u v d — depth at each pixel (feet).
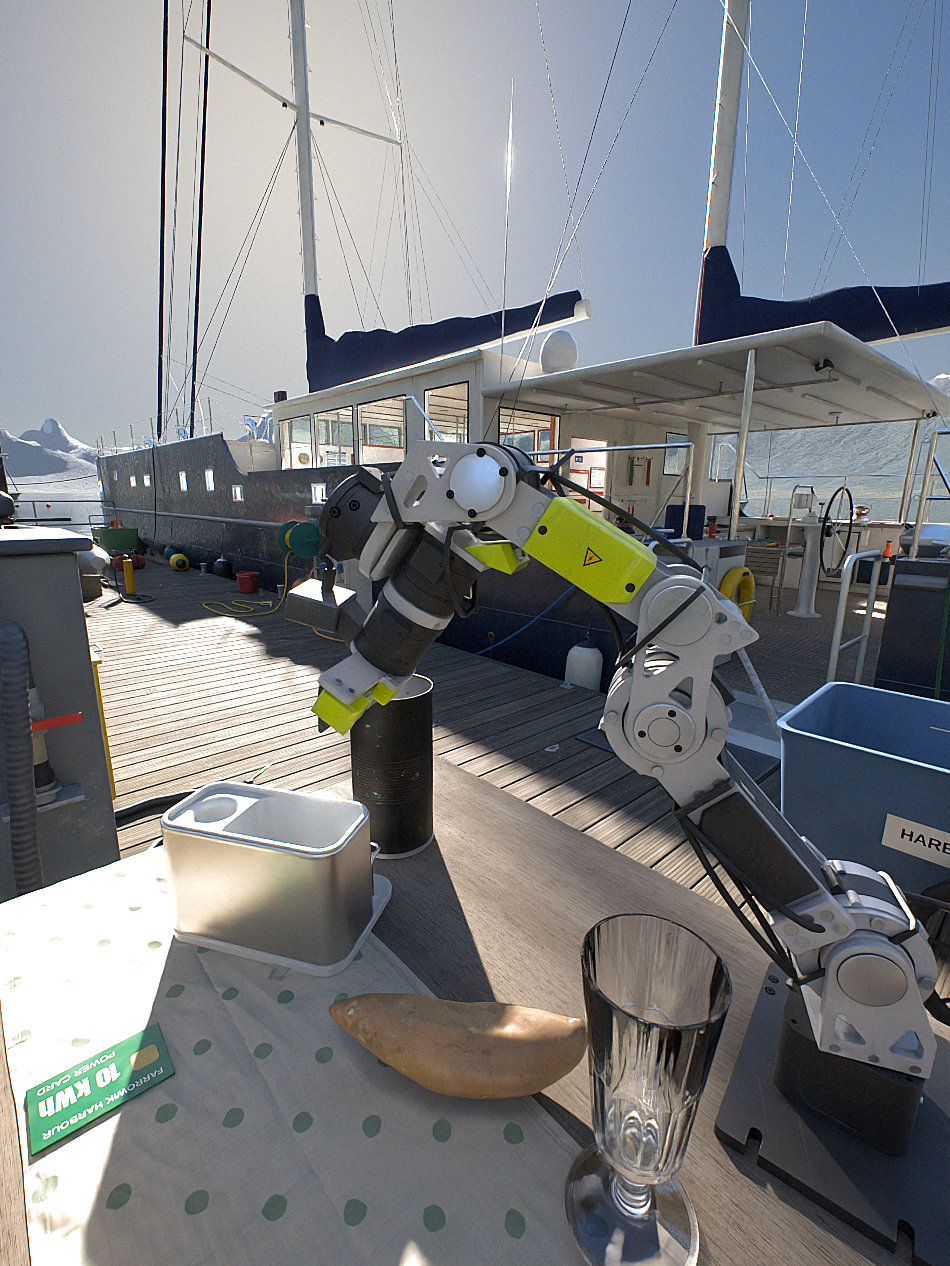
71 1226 1.100
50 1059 1.423
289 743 9.803
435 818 2.504
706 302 24.948
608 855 2.255
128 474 46.214
